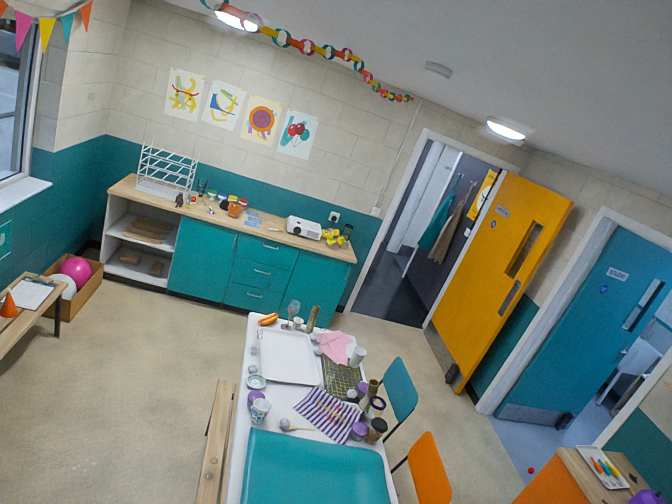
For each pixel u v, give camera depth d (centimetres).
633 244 279.1
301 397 185.3
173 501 186.1
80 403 215.0
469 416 335.0
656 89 64.3
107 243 319.2
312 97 327.6
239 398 171.9
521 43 76.5
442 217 507.7
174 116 321.4
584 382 338.4
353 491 145.3
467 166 486.7
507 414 342.6
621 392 450.9
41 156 243.3
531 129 223.2
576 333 310.4
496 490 265.4
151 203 296.5
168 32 293.7
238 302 343.9
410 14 89.7
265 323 223.7
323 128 339.6
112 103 310.8
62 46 217.6
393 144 351.9
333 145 346.7
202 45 300.9
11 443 177.1
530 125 206.7
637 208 246.4
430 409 326.3
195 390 257.8
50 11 187.2
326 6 115.5
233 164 344.3
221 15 202.7
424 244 521.0
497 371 337.4
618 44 54.2
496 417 342.6
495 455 299.3
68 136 257.0
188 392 254.0
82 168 296.2
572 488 181.6
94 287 303.9
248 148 339.9
